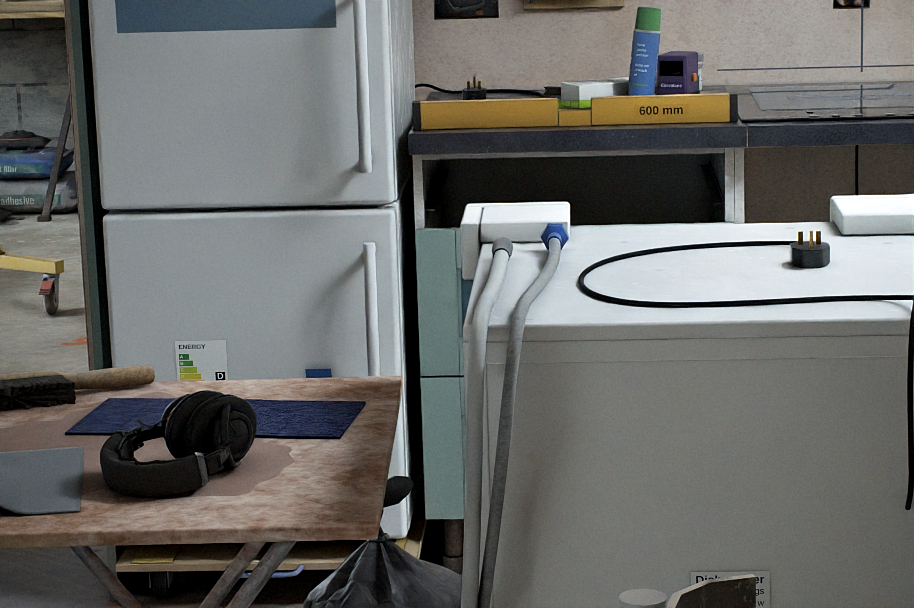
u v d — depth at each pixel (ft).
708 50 15.228
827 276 8.827
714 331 8.142
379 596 11.006
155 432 9.019
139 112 13.306
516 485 8.317
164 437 9.035
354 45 13.148
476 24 15.275
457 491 14.024
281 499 8.552
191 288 13.525
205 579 14.600
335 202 13.366
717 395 8.200
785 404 8.193
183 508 8.478
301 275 13.470
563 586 8.394
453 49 15.321
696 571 8.352
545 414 8.251
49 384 10.005
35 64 29.787
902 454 8.211
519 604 8.419
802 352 8.141
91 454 9.237
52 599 14.315
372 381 10.289
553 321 8.202
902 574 8.311
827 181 15.380
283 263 13.460
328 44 13.155
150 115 13.306
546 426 8.261
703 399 8.206
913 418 7.978
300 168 13.327
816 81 15.234
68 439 9.471
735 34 15.194
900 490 8.241
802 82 15.241
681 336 8.153
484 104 13.500
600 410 8.236
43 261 22.628
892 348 8.119
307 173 13.331
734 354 8.156
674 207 15.285
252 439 9.022
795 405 8.192
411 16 14.948
